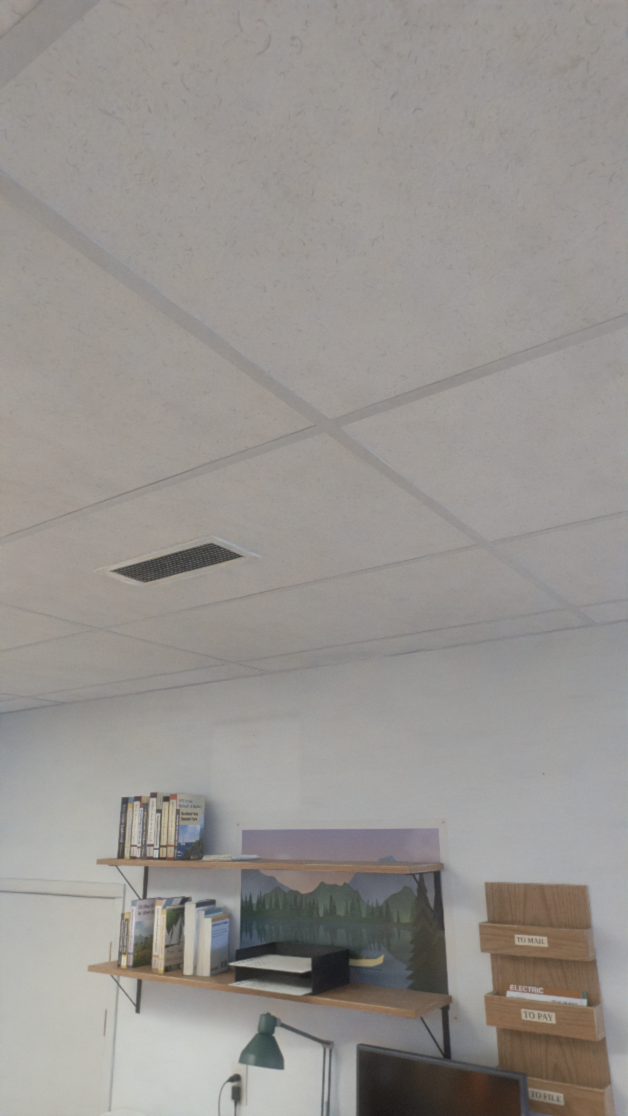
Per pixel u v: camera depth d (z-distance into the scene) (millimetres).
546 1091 1915
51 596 1907
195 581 1802
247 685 2941
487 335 906
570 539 1558
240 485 1298
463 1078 1932
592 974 1986
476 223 737
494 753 2305
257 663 2711
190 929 2548
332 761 2627
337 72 588
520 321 882
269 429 1117
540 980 2053
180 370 971
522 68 587
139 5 539
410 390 1019
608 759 2114
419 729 2471
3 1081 3117
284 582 1815
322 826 2578
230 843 2782
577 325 890
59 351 930
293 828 2642
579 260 787
